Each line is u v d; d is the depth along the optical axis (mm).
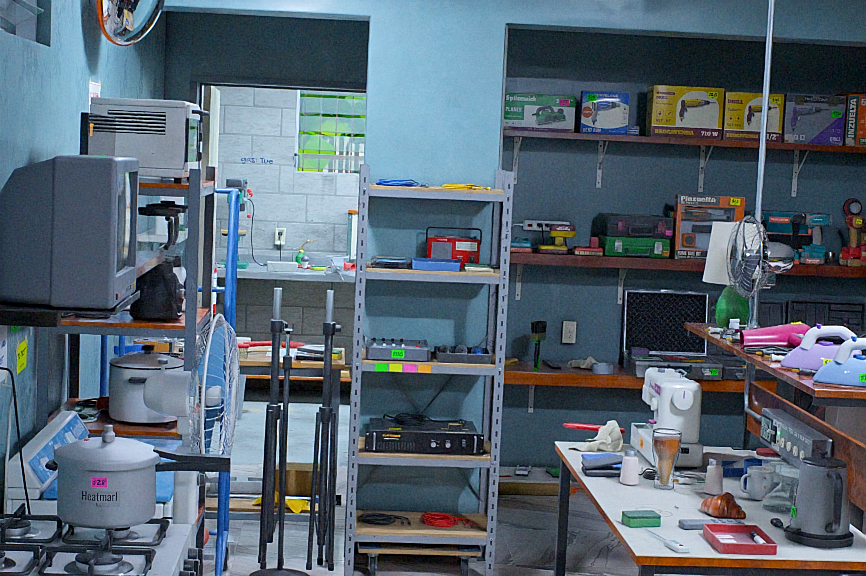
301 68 7665
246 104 10330
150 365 4690
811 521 3902
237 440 8665
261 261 10435
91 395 5713
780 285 7933
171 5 6081
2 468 4202
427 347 5959
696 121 7441
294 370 6126
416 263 5883
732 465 4757
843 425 4627
